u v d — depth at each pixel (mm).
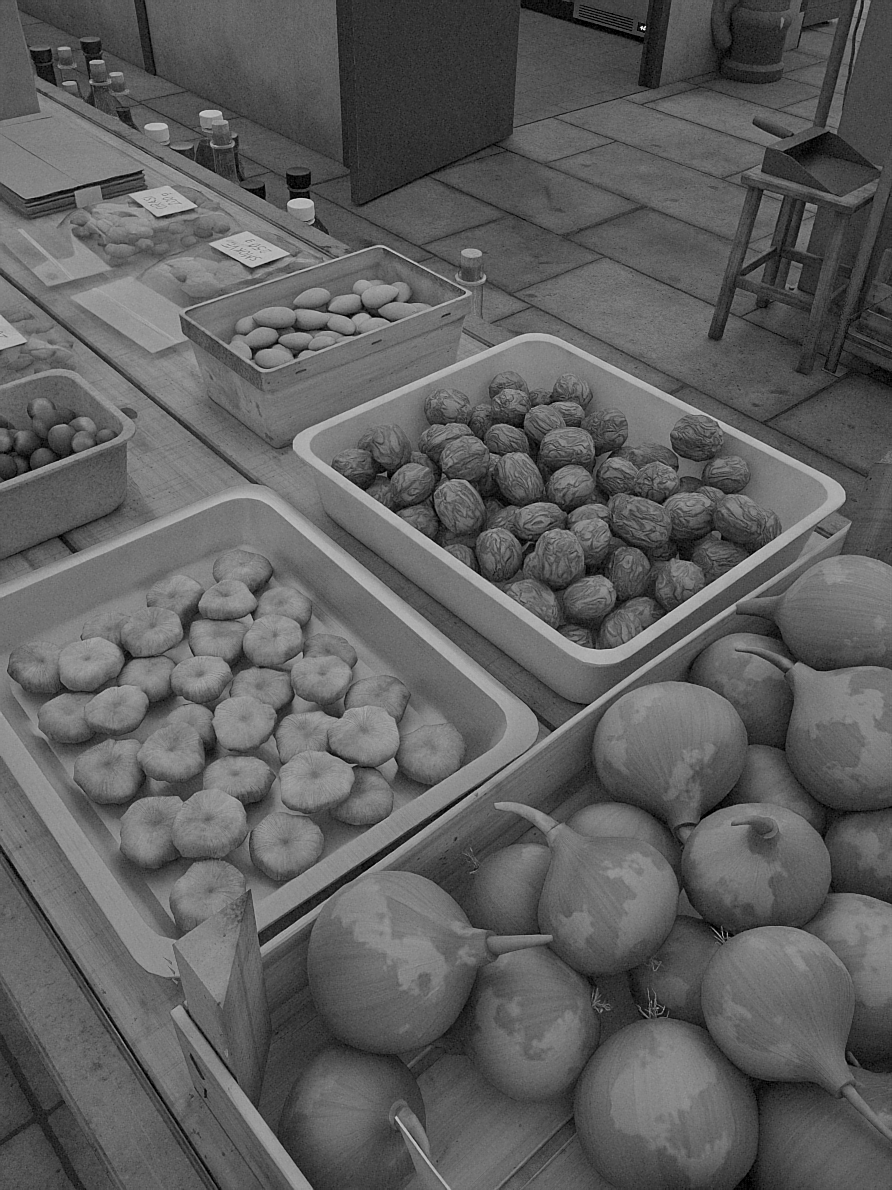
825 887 429
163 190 1096
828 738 476
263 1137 363
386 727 555
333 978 395
